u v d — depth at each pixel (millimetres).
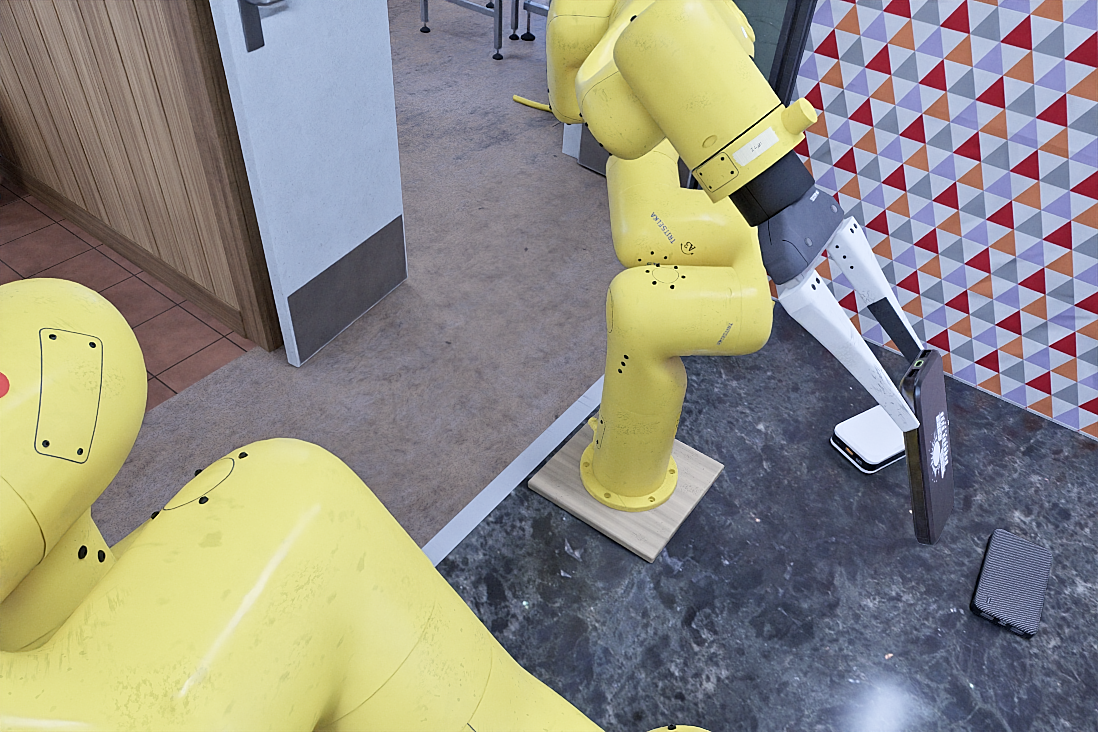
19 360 281
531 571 944
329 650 262
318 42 1994
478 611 902
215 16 1741
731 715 831
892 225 1167
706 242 881
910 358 617
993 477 1092
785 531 1007
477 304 2706
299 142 2066
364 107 2238
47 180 2866
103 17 2031
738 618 914
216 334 2523
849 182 1171
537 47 4361
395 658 285
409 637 290
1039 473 1103
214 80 1915
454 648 308
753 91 533
